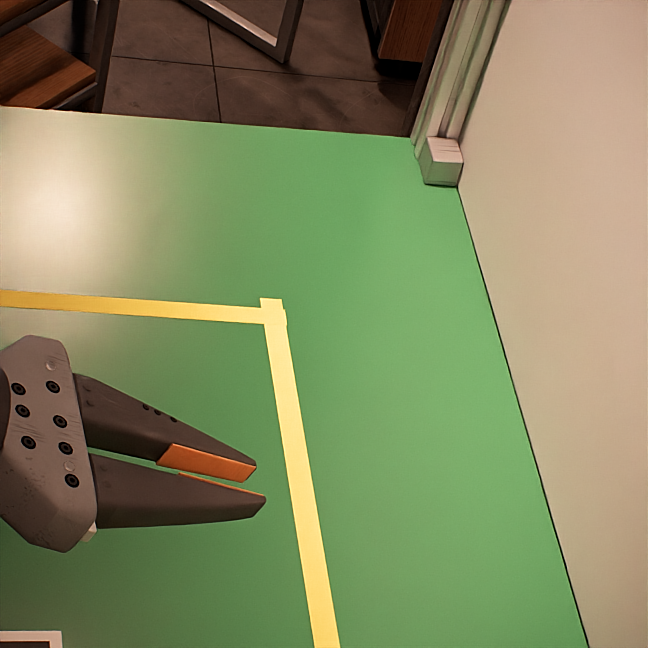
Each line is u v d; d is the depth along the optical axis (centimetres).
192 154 190.0
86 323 169.4
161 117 305.0
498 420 171.9
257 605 150.6
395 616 152.9
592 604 154.7
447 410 171.4
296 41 328.7
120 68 312.1
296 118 312.7
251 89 315.8
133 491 93.3
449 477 165.4
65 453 91.0
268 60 322.8
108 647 144.6
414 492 163.2
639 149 149.9
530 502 165.4
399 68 328.5
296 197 188.7
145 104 306.6
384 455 165.6
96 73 269.3
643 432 146.4
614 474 151.6
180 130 192.4
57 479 89.4
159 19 324.5
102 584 148.8
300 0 313.8
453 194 194.6
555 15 169.9
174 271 176.9
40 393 93.1
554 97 169.1
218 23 326.9
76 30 317.0
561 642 154.7
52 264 173.9
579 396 159.8
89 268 174.6
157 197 184.0
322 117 314.5
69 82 265.5
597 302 156.9
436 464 166.2
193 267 177.9
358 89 322.4
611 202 155.0
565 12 167.5
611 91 156.2
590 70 161.0
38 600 146.3
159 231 180.5
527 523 163.5
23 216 177.8
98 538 152.0
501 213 181.7
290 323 175.2
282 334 173.9
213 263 178.9
